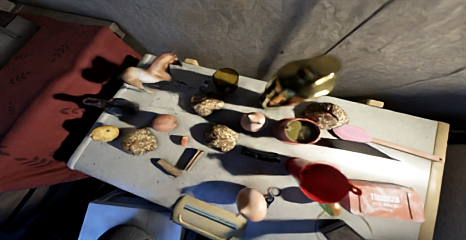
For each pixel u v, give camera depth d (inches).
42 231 27.02
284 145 12.71
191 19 12.60
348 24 8.81
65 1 15.74
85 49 15.47
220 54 17.43
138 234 13.90
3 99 14.82
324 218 11.04
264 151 12.72
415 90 13.32
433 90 12.59
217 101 13.13
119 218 14.99
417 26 7.77
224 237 11.15
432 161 11.40
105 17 16.66
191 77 15.46
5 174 13.73
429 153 11.59
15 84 15.21
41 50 16.23
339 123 11.41
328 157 12.14
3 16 14.74
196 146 13.38
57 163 17.94
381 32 8.70
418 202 9.77
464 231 10.46
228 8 10.25
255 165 12.48
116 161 13.70
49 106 14.45
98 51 16.22
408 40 8.70
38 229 27.30
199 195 12.27
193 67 15.79
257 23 10.85
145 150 13.04
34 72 15.39
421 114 17.67
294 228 11.05
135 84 11.75
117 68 19.23
